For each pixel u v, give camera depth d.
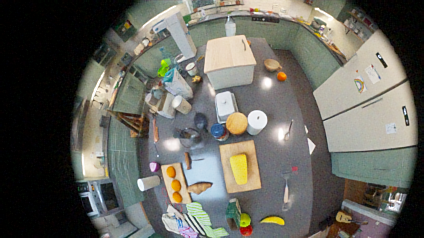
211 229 0.400
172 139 0.490
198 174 0.465
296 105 0.522
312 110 1.488
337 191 1.259
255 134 0.476
